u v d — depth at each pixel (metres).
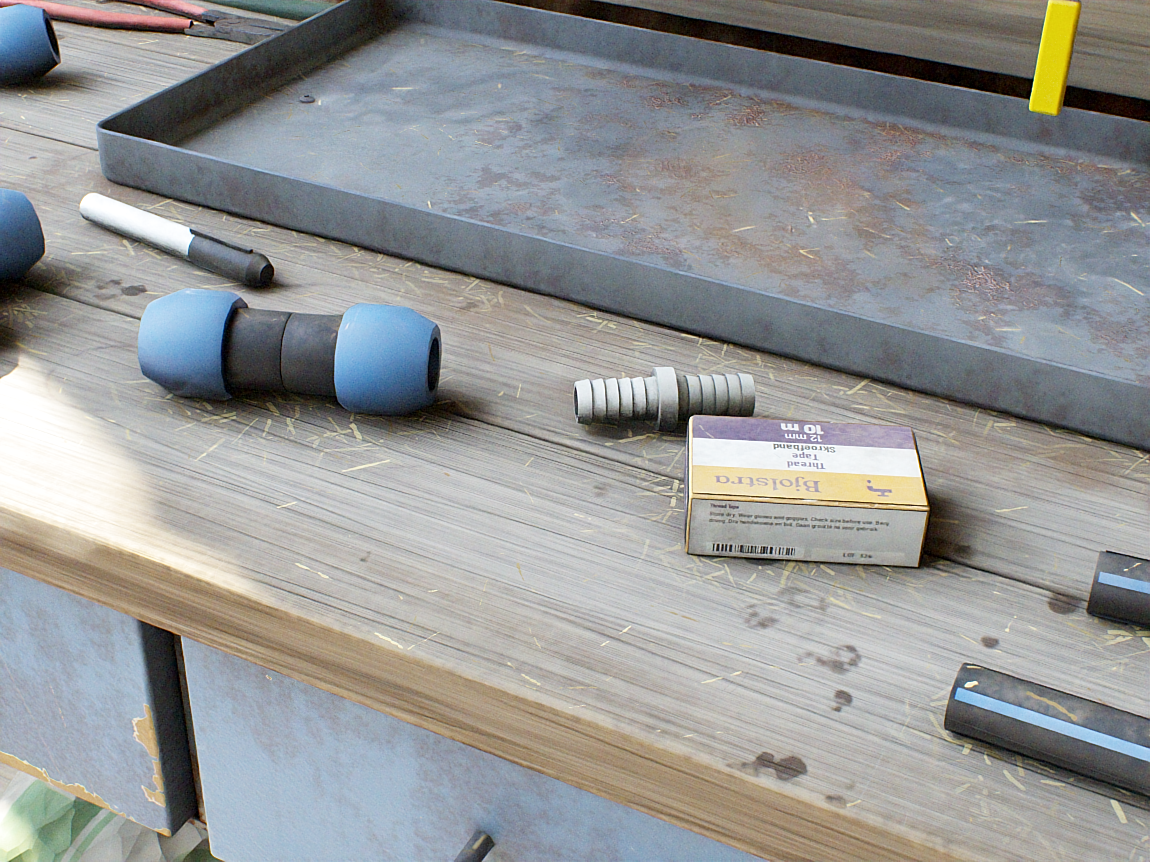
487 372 0.769
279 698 0.683
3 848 1.145
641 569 0.643
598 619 0.616
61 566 0.673
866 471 0.651
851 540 0.641
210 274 0.848
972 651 0.605
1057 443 0.728
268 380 0.724
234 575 0.634
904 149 1.000
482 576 0.637
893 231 0.900
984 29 1.004
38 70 1.056
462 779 0.653
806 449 0.663
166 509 0.670
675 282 0.790
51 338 0.788
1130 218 0.921
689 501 0.637
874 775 0.549
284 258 0.866
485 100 1.054
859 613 0.622
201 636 0.651
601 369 0.774
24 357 0.772
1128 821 0.534
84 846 1.120
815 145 1.002
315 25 1.097
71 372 0.761
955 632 0.614
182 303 0.722
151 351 0.720
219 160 0.889
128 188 0.937
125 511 0.668
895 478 0.647
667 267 0.790
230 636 0.643
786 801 0.545
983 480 0.701
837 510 0.633
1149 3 0.952
